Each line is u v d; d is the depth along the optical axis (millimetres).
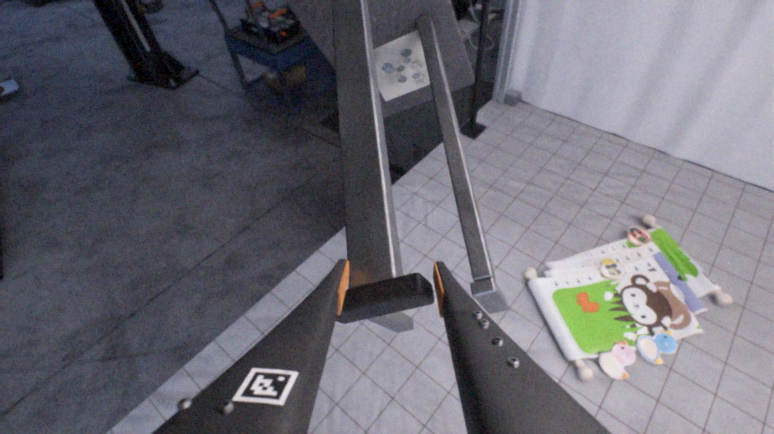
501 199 994
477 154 1110
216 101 2987
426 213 978
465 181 281
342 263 178
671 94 980
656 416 658
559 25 1052
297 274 881
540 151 1104
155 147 2656
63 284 1967
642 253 851
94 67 3452
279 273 1939
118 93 3142
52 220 2261
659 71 968
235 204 2265
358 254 188
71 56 3617
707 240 880
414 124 1959
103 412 1557
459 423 667
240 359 110
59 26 4084
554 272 826
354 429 670
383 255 183
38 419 1553
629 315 764
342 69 247
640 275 817
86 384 1633
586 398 682
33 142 2770
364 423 675
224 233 2127
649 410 664
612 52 1009
